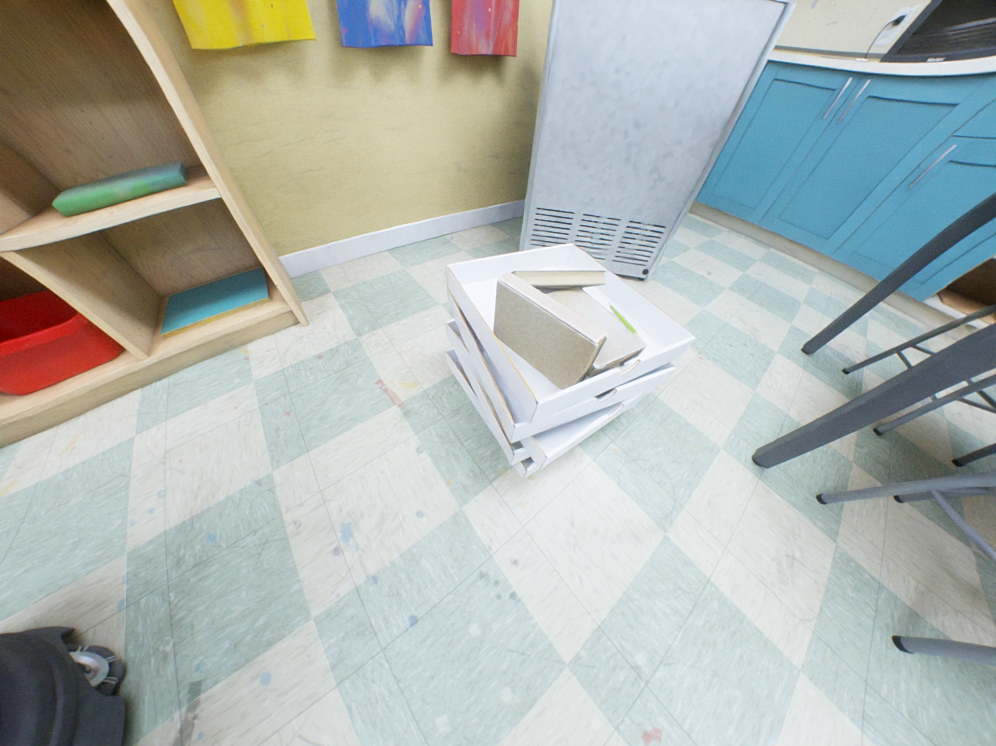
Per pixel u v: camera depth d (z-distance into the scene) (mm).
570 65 632
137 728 265
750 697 333
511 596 417
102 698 246
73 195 382
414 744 296
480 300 554
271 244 866
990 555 307
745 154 1419
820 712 316
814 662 356
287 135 708
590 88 663
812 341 848
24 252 352
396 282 984
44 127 414
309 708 307
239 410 598
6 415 435
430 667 352
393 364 724
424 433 599
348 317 840
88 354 510
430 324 841
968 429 696
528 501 519
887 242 1115
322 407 622
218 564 403
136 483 465
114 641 312
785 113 1200
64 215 382
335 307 869
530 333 400
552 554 461
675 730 312
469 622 392
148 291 671
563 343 357
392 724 307
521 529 485
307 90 668
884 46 1068
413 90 825
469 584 425
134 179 439
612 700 336
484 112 1013
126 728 264
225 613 362
